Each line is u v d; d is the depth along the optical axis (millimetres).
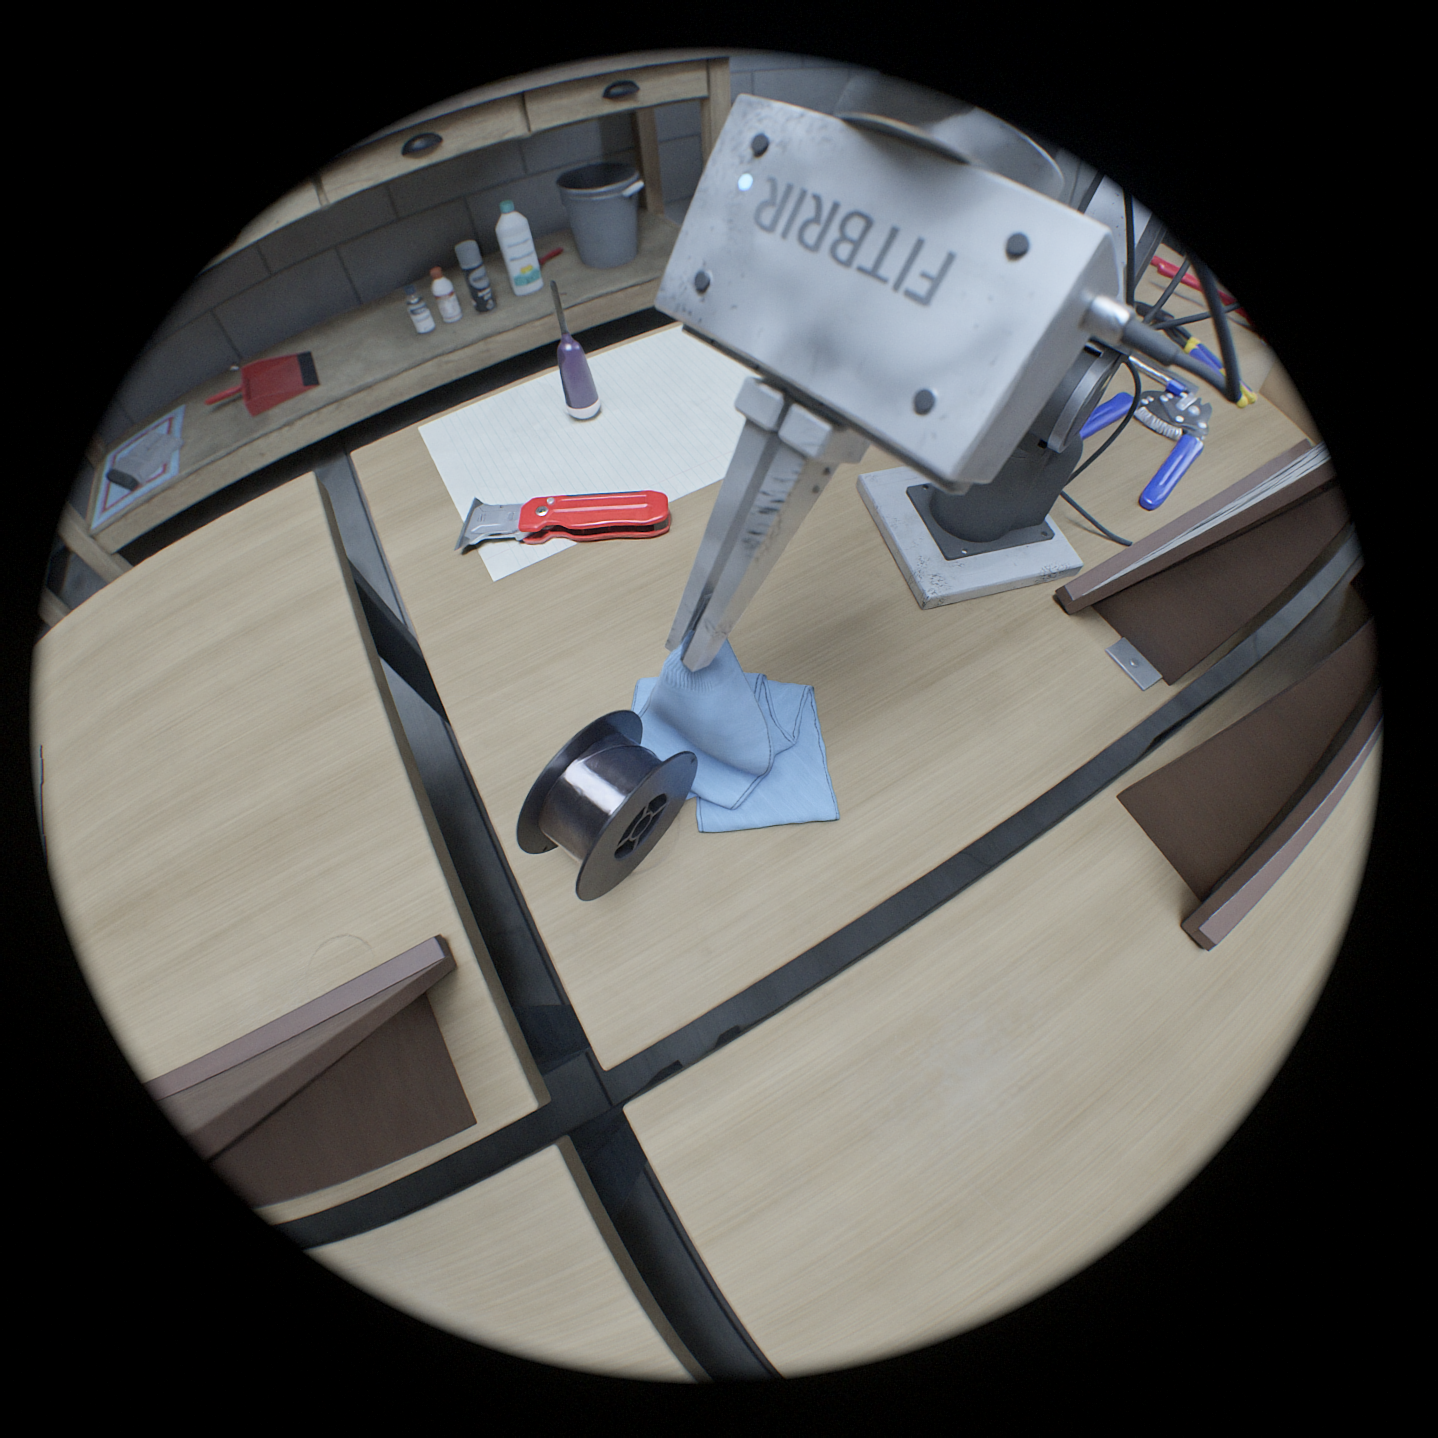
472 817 1206
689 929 336
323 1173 172
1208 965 308
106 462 1492
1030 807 1161
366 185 1110
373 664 439
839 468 496
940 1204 267
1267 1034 285
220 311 1526
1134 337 131
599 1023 316
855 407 158
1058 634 413
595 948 334
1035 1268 245
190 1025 316
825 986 320
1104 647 407
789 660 413
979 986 314
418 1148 233
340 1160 184
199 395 1586
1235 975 304
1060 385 307
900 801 364
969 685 398
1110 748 1208
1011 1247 253
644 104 1246
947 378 142
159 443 1430
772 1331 243
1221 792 281
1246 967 305
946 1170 274
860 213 139
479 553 471
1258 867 250
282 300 1623
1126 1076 286
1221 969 306
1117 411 509
